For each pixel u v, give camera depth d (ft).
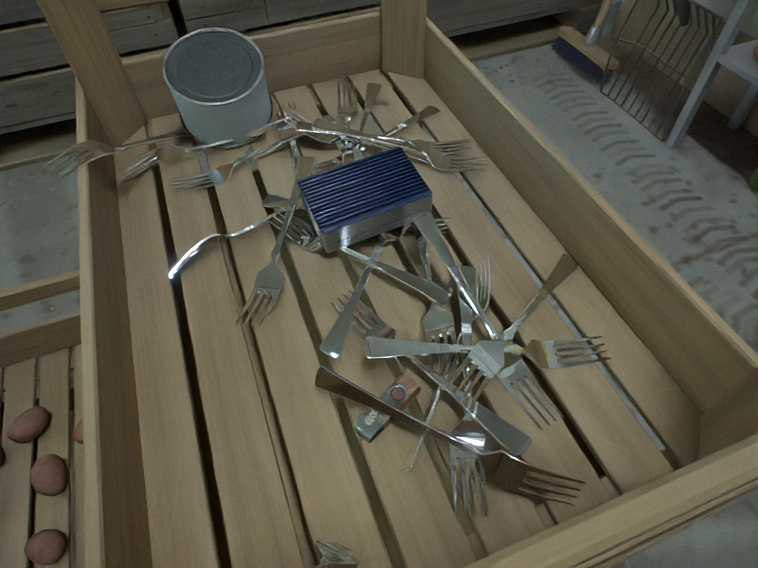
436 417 1.213
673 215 4.843
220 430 1.203
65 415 2.500
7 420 2.489
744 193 5.013
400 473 1.120
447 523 1.068
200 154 5.549
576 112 5.914
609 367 1.291
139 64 1.836
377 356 1.172
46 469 2.222
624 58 6.643
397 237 1.559
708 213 4.851
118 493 0.970
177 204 1.692
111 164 1.768
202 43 1.744
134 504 1.030
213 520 1.623
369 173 1.523
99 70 1.722
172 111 2.007
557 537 0.582
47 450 2.392
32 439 2.432
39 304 4.326
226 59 1.727
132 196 1.721
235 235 1.541
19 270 4.568
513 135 1.617
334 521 1.074
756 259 4.486
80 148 1.515
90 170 1.479
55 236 4.824
